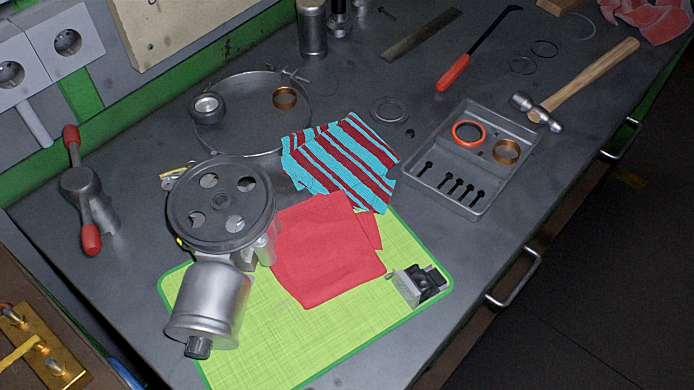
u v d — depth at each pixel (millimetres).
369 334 708
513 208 831
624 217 1884
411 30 1095
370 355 694
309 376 676
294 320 720
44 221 820
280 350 696
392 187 852
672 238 1832
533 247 1557
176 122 943
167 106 967
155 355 695
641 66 1026
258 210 667
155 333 713
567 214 1625
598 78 1006
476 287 751
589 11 1130
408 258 776
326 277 746
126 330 716
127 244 795
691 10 1100
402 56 1046
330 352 694
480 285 753
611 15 1101
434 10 1135
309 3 956
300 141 891
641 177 1990
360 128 908
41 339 684
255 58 1045
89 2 776
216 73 1020
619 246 1814
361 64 1033
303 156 877
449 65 1030
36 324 711
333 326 715
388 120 933
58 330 737
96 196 733
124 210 832
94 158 895
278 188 856
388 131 928
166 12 843
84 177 722
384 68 1026
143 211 831
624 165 2024
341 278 739
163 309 733
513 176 862
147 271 768
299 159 875
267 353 693
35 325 710
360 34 1088
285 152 880
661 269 1761
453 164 878
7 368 707
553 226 1600
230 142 915
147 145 912
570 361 1582
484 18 1117
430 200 840
